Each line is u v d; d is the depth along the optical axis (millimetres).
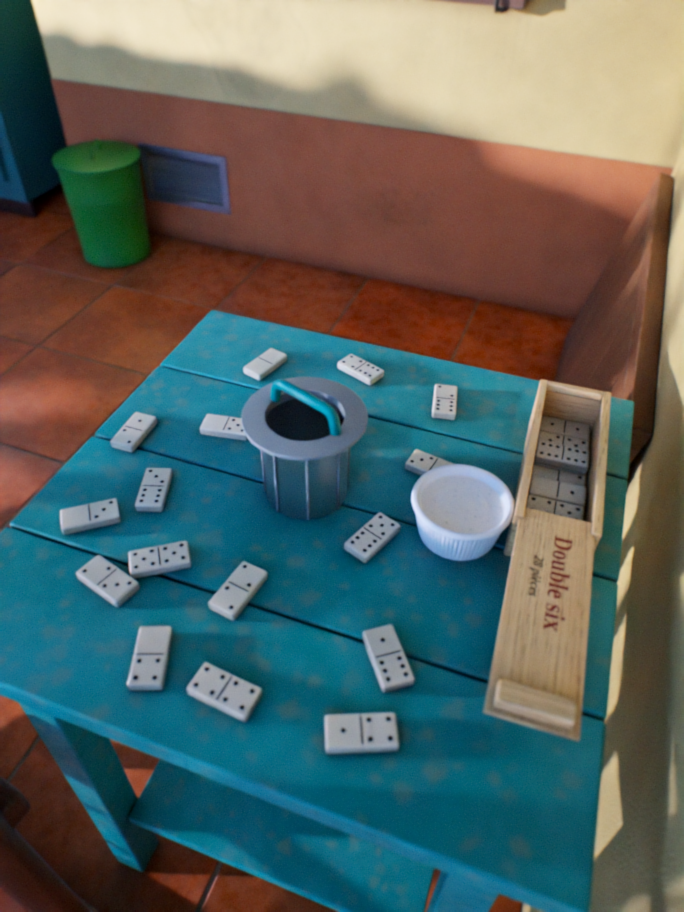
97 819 797
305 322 1857
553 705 422
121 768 759
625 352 1070
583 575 507
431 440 682
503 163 1699
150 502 605
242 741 462
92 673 496
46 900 634
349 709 479
